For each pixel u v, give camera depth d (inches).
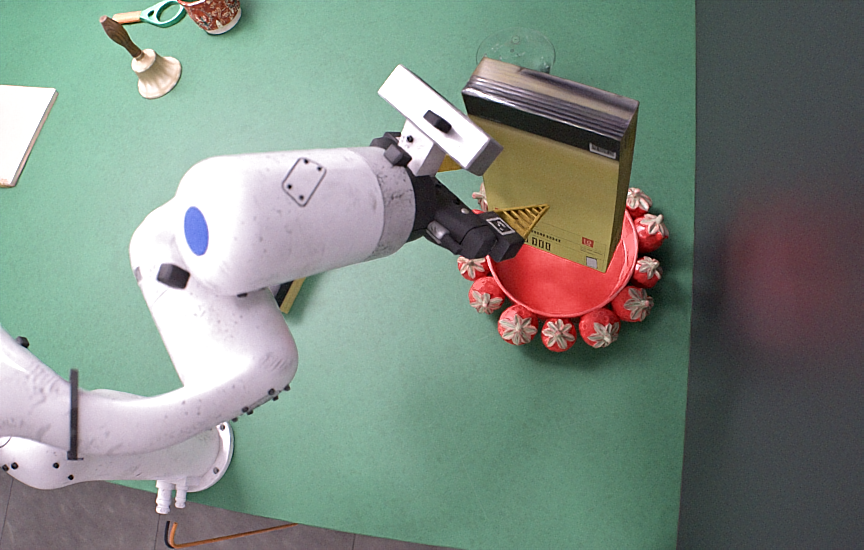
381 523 26.80
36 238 30.71
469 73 32.62
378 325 29.11
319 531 58.65
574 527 26.71
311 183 12.09
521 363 28.58
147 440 11.11
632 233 28.23
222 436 27.40
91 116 32.77
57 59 34.16
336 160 13.10
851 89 12.42
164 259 12.29
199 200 10.81
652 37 33.15
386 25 33.64
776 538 14.65
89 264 30.20
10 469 15.84
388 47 33.21
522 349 28.75
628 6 33.75
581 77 32.46
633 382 28.30
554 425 27.85
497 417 27.97
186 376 12.58
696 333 27.55
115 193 31.28
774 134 18.04
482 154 14.33
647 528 26.65
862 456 10.80
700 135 30.34
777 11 17.96
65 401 9.68
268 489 27.17
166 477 24.20
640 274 27.55
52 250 30.48
